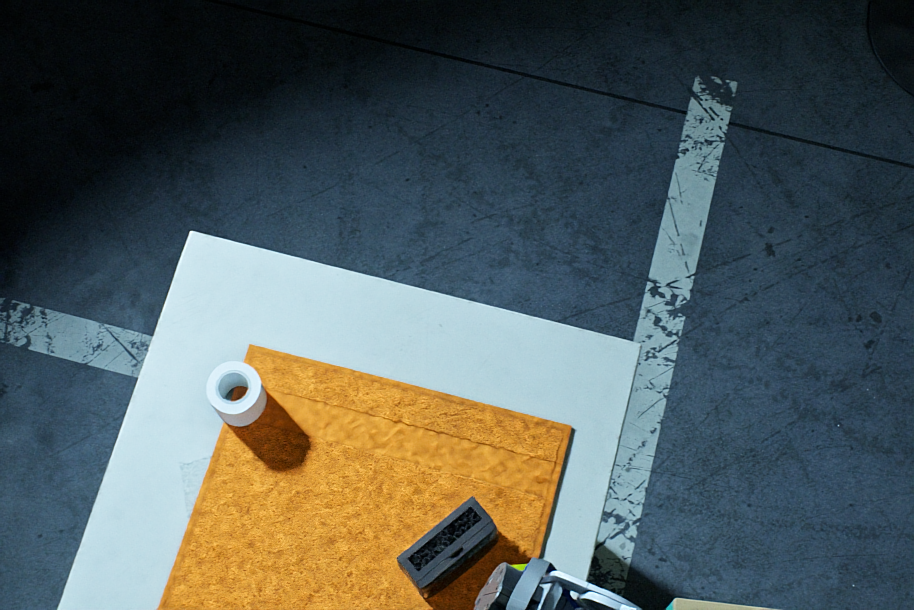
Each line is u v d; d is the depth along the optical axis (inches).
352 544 61.00
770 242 101.83
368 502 61.59
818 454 96.82
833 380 98.52
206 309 64.60
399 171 103.52
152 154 103.88
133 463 62.28
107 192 102.89
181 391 63.34
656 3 108.12
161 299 100.25
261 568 60.66
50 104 105.16
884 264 101.32
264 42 106.91
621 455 96.73
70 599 60.36
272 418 62.79
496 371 63.70
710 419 97.59
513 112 105.10
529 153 104.03
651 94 105.62
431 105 105.26
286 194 102.89
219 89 105.62
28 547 94.56
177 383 63.46
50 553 94.44
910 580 94.09
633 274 101.00
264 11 107.86
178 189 102.99
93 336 99.33
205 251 65.51
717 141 104.38
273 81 105.85
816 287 100.74
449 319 64.49
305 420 62.77
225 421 62.55
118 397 97.93
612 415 63.06
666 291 100.58
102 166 103.55
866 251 101.64
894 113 105.20
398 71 106.16
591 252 101.53
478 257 101.37
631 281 100.83
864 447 96.99
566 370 63.73
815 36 107.26
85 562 60.87
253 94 105.49
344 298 64.79
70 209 102.45
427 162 103.76
